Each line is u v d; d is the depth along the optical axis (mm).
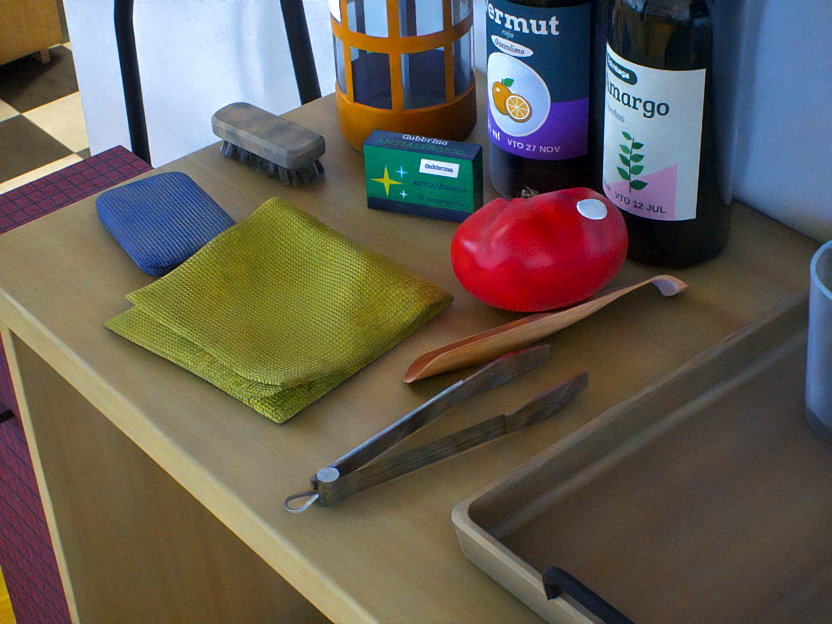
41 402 1116
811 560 776
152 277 1008
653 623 748
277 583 1374
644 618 750
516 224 897
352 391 907
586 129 1017
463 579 785
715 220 977
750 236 1016
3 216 1441
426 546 805
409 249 1021
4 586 1981
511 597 774
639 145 943
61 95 3022
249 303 965
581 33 976
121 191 1067
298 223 1009
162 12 1587
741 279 979
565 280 896
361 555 801
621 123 946
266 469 857
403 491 838
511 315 959
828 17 933
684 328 941
